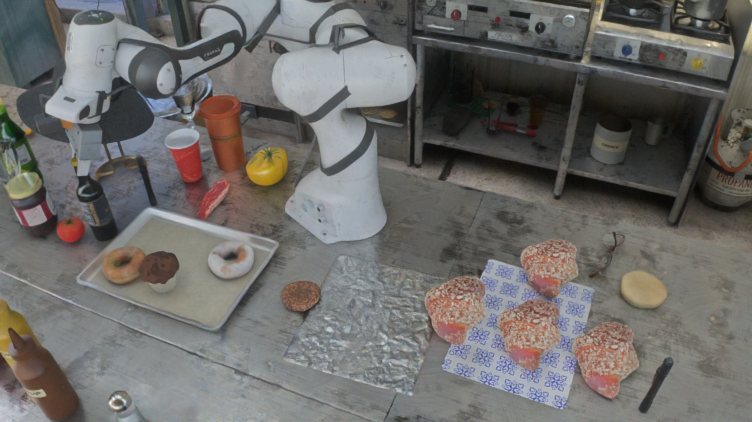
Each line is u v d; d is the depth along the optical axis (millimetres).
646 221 2605
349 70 1005
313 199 1219
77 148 1072
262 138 3196
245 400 940
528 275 1108
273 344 1026
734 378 931
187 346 1025
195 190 1364
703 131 2248
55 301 1109
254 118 3135
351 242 1218
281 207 1309
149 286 1130
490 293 1099
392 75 1012
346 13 1188
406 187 1351
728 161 2455
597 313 1055
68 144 1535
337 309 1083
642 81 2214
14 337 805
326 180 1169
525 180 2856
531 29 2274
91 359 1004
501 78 3117
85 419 912
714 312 1042
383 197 1326
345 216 1188
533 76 3037
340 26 1097
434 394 941
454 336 1000
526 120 2933
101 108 1055
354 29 1111
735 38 2142
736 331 1006
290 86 1012
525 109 3013
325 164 1144
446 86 3280
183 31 2890
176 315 1051
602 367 921
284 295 1098
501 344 1010
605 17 2284
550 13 2206
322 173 1179
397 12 2455
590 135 2820
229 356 1007
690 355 974
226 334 1044
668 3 2412
